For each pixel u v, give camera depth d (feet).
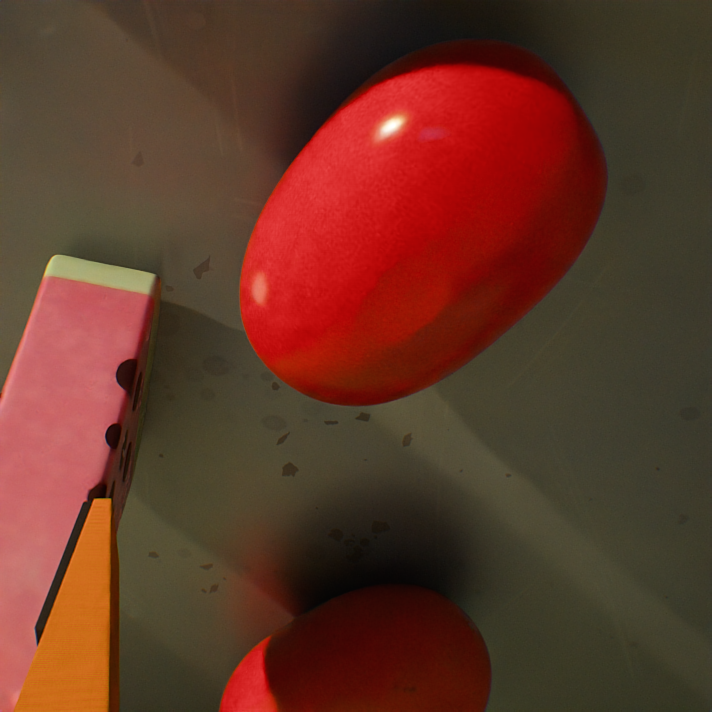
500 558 0.881
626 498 0.833
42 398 0.650
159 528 0.903
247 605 0.943
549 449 0.814
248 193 0.723
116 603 0.540
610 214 0.704
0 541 0.581
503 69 0.555
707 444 0.797
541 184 0.548
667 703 0.955
